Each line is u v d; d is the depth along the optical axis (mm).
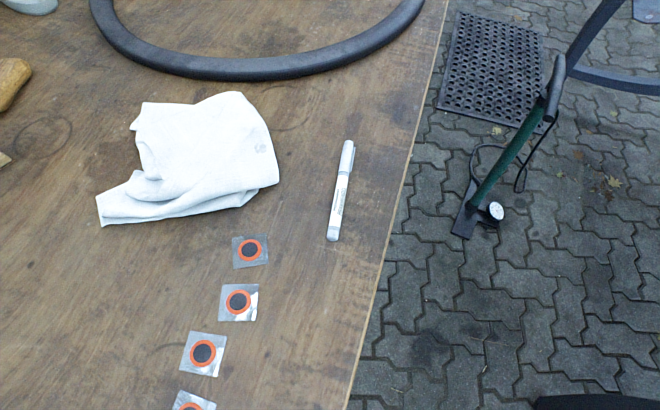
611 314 1188
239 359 335
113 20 549
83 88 502
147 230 395
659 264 1278
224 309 355
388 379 1077
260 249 386
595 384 1073
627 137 1585
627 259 1284
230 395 319
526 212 1370
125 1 611
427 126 1567
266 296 364
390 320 1161
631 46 1921
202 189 380
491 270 1253
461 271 1249
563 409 898
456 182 1428
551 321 1170
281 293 366
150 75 514
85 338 337
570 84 1742
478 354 1123
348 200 421
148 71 519
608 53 1896
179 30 567
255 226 401
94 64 527
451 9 2005
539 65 1779
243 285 367
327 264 382
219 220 403
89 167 434
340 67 531
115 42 523
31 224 394
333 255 387
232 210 410
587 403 821
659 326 1168
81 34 563
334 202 406
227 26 572
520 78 1724
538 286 1229
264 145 422
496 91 1685
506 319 1172
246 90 503
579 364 1101
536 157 1501
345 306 361
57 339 335
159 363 330
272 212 411
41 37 555
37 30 562
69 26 572
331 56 511
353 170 442
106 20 547
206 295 363
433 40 568
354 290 369
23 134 458
